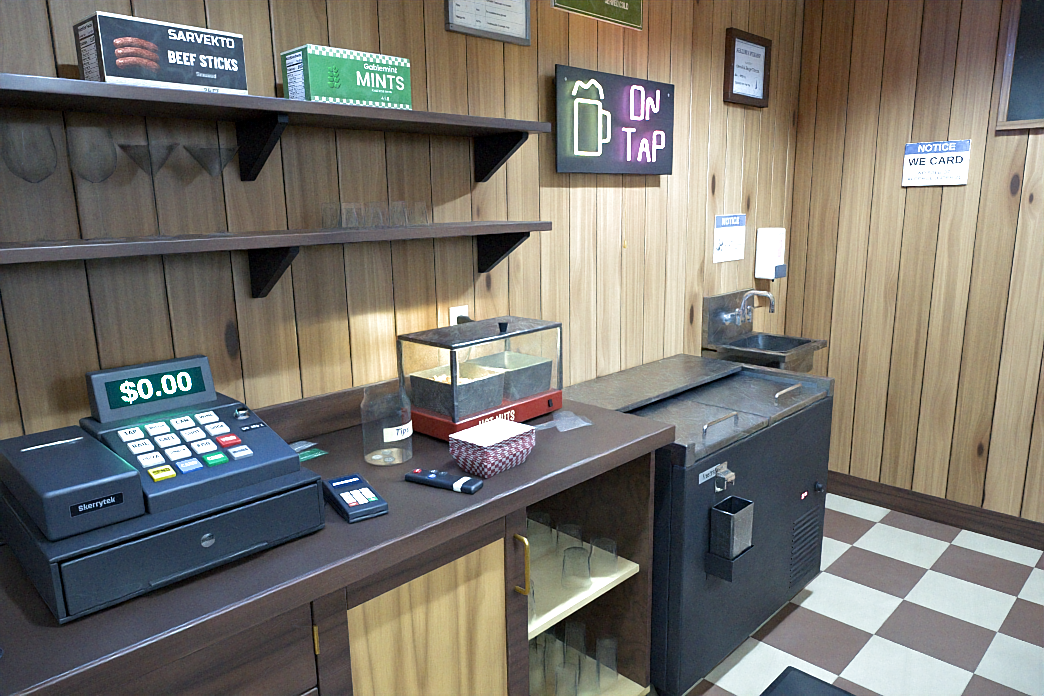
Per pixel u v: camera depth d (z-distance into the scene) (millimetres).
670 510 1942
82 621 1009
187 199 1516
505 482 1479
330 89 1511
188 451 1215
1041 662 2300
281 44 1613
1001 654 2343
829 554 3010
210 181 1544
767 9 3106
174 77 1292
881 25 3123
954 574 2838
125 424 1276
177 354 1545
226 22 1524
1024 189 2859
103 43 1201
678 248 2867
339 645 1219
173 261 1513
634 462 1910
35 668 909
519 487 1450
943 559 2956
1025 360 2949
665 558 1978
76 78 1346
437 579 1369
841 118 3301
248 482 1212
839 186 3356
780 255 3303
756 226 3301
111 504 1062
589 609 2122
